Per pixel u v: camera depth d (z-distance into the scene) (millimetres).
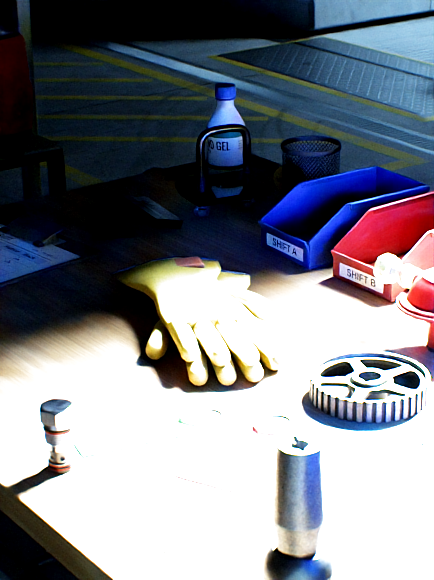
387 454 1322
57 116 5751
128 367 1514
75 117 5730
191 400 1438
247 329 1516
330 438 1356
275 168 2161
